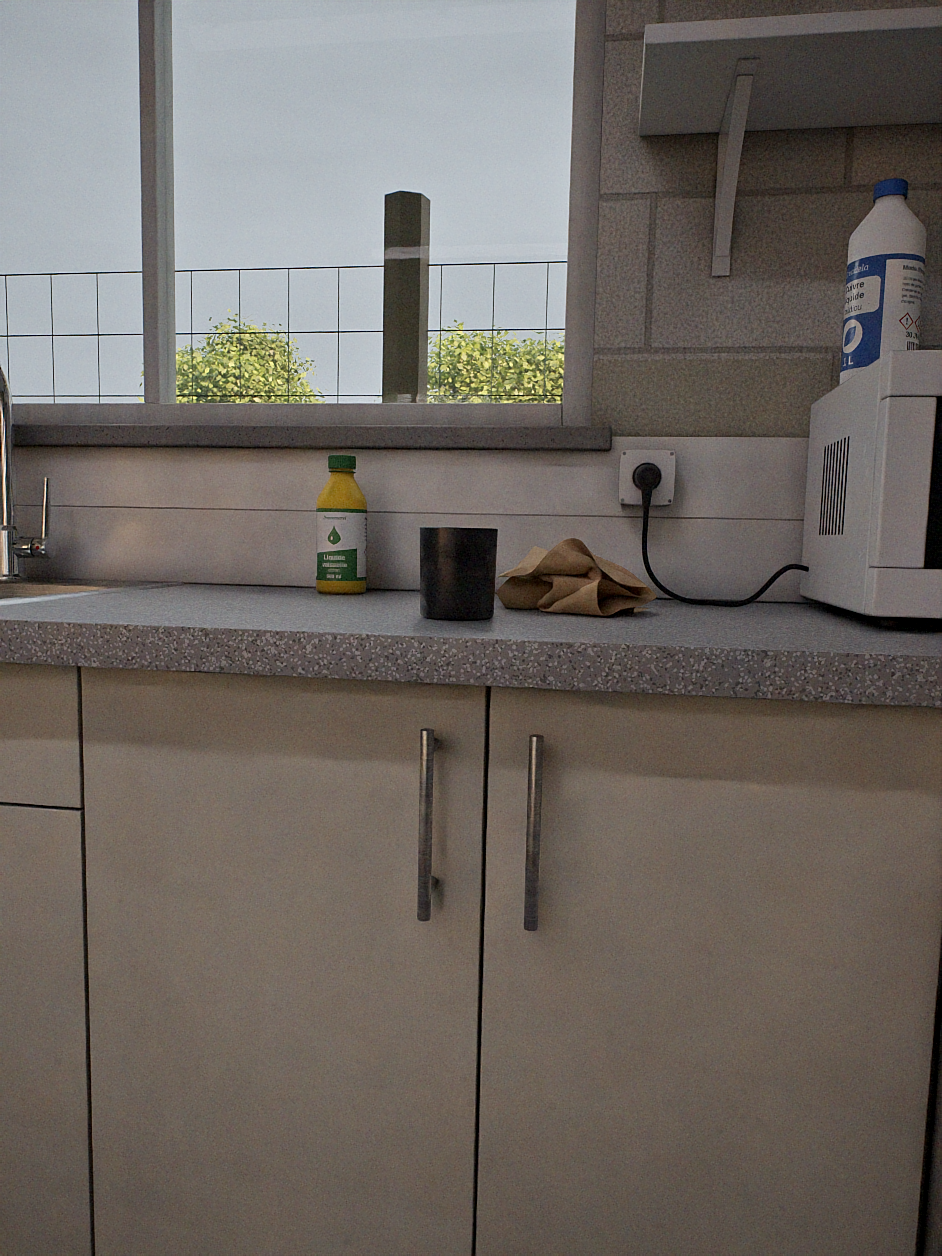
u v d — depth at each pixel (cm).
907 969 77.2
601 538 131.8
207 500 140.6
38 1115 92.2
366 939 84.6
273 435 135.3
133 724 86.1
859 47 102.3
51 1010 90.7
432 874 83.0
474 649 76.1
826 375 125.7
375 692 82.0
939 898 76.2
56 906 89.4
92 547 144.3
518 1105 84.0
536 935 82.0
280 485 138.5
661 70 108.2
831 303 124.7
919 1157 78.7
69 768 87.6
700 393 128.6
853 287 109.8
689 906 79.6
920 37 100.0
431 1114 85.4
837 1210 80.3
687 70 108.1
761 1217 81.5
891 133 121.4
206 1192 90.1
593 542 132.0
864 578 92.5
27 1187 93.3
